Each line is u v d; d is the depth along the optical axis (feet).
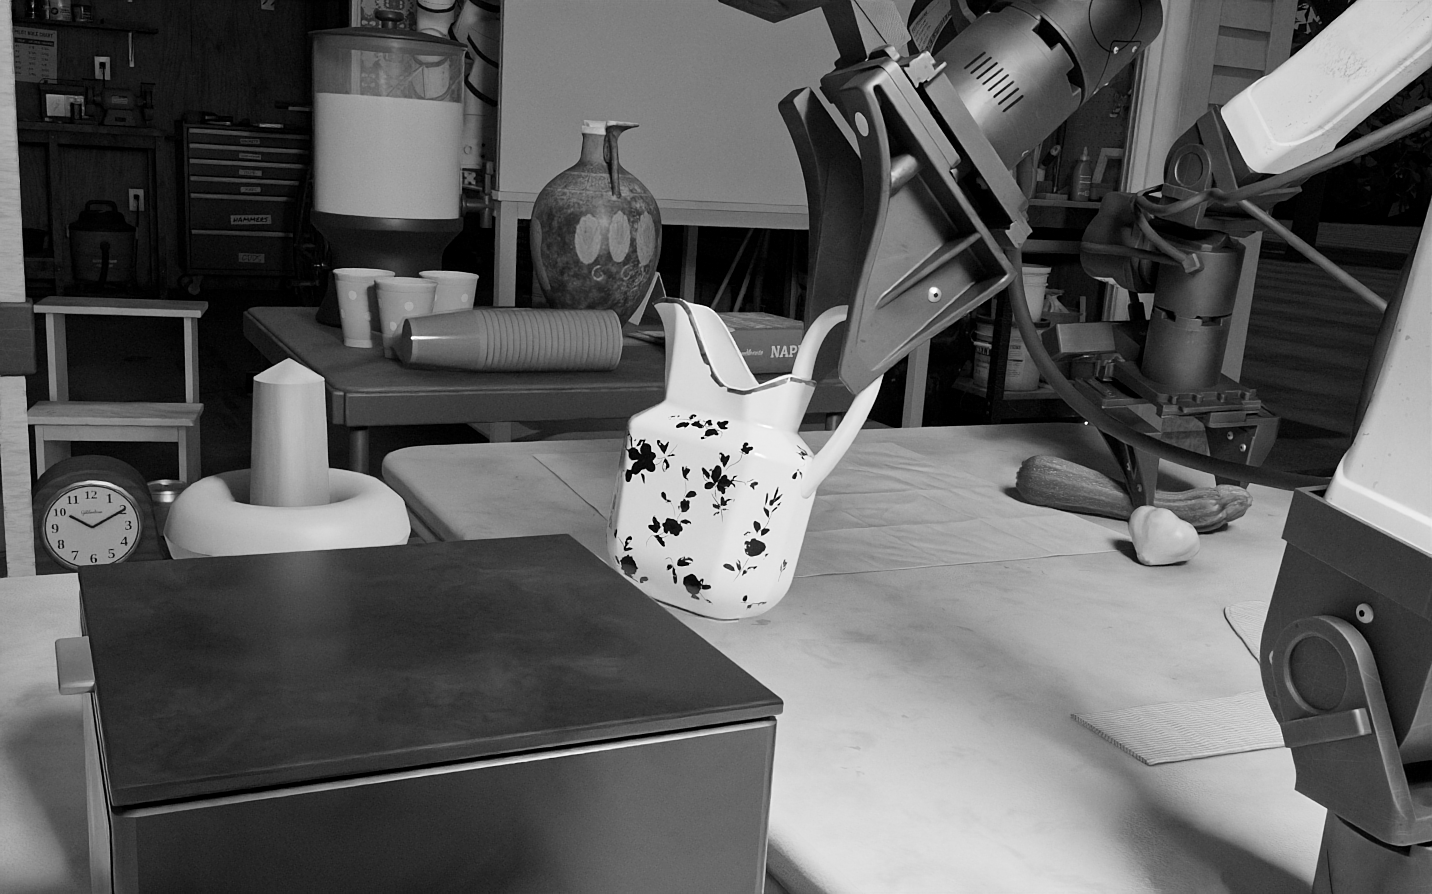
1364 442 1.391
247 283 26.646
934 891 1.661
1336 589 1.403
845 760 2.005
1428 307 1.329
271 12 25.688
